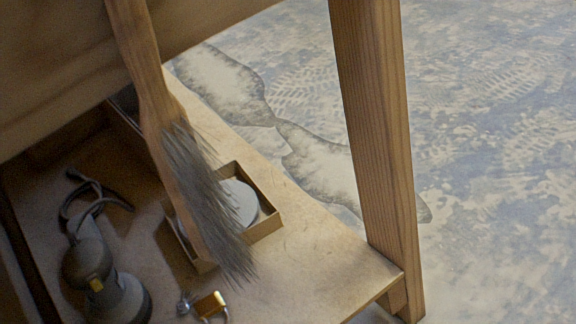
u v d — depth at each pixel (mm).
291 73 1606
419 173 1309
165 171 464
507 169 1313
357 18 634
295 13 1863
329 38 1736
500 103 1486
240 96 1529
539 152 1352
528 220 1203
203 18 454
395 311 949
